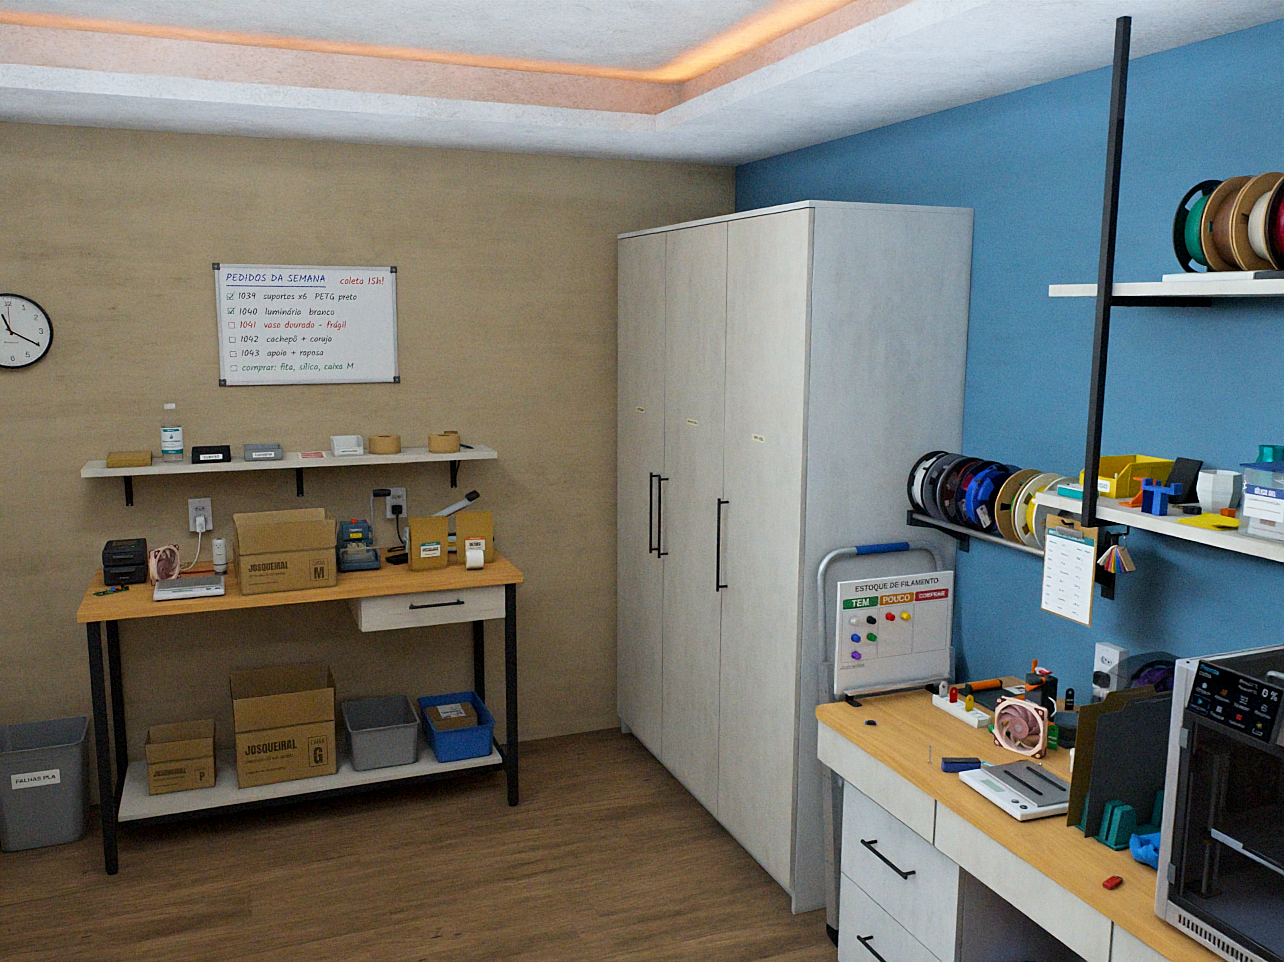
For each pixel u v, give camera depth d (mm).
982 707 2781
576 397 4351
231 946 3033
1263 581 2279
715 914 3208
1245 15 2151
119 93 3028
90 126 3565
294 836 3666
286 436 3953
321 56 3357
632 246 4108
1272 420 2240
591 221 4266
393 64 3440
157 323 3737
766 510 3198
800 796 3154
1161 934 1771
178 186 3698
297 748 3744
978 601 3154
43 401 3641
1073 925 1964
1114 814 2055
